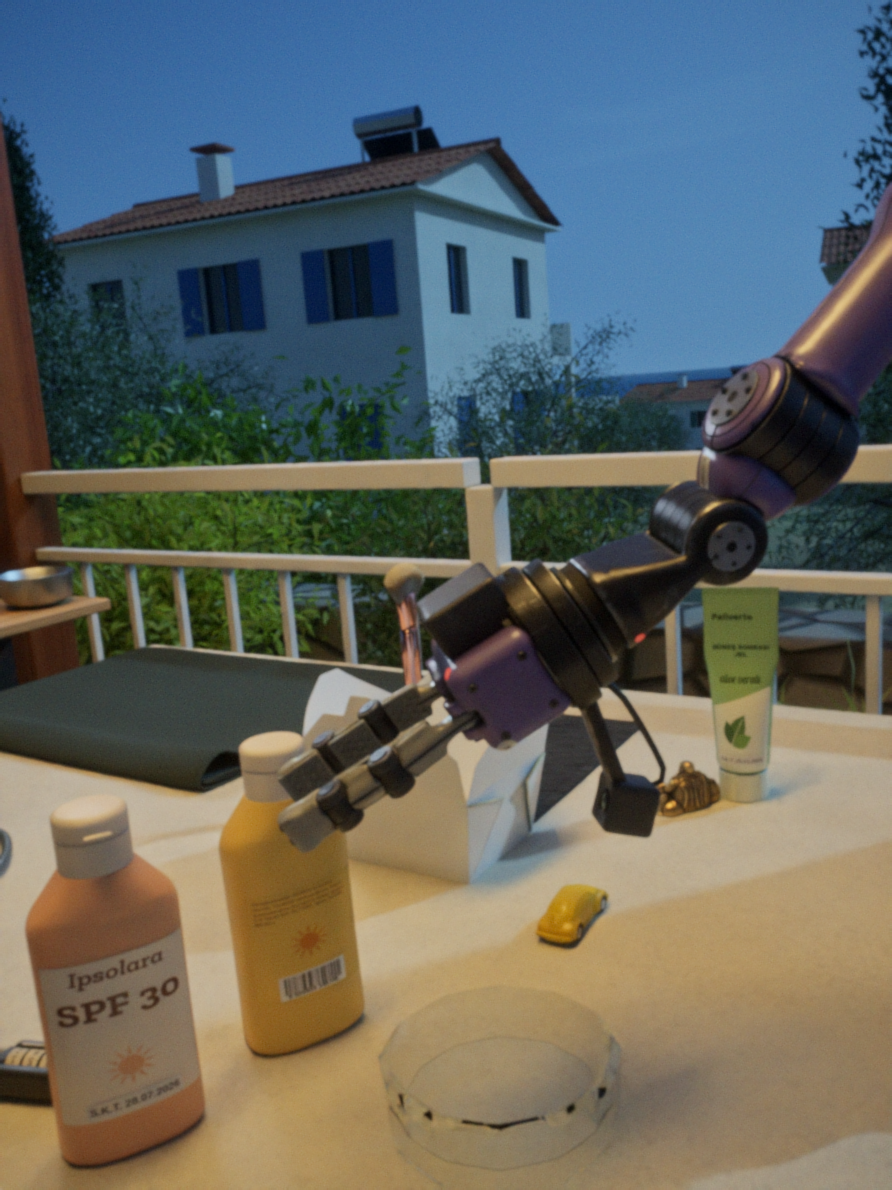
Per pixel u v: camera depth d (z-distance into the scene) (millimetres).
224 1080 526
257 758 518
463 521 2690
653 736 977
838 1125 463
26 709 1202
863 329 441
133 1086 471
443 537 2656
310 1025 544
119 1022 464
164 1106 480
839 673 2984
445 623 443
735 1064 509
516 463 1313
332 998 549
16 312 1843
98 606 1467
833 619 3200
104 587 3297
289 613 1598
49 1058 464
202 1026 573
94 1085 463
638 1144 461
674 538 455
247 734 1048
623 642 456
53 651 1937
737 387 450
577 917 632
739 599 799
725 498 445
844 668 2974
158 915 468
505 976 600
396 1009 575
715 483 450
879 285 443
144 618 3111
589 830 784
